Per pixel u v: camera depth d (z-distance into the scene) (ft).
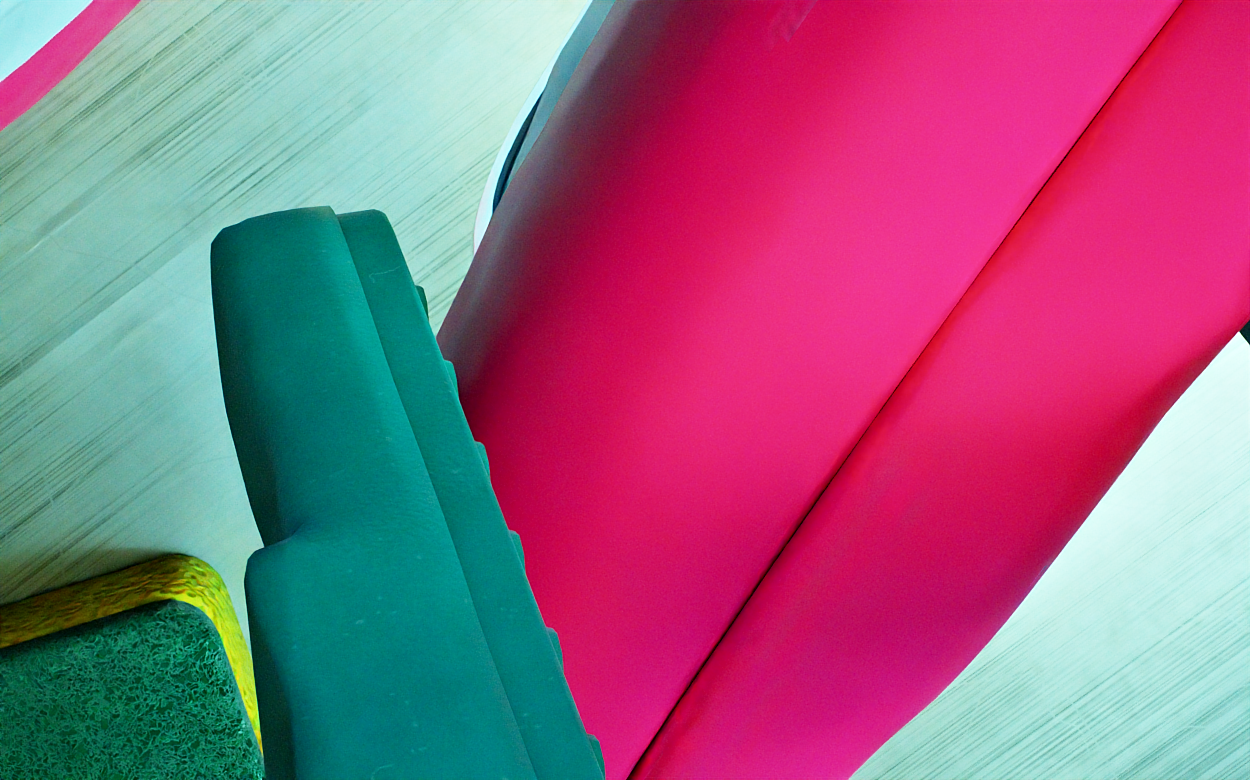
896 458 0.525
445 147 1.404
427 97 1.397
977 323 0.513
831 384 0.514
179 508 1.439
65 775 1.360
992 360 0.516
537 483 0.533
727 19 0.506
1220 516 1.491
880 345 0.512
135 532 1.440
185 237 1.404
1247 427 1.479
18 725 1.351
